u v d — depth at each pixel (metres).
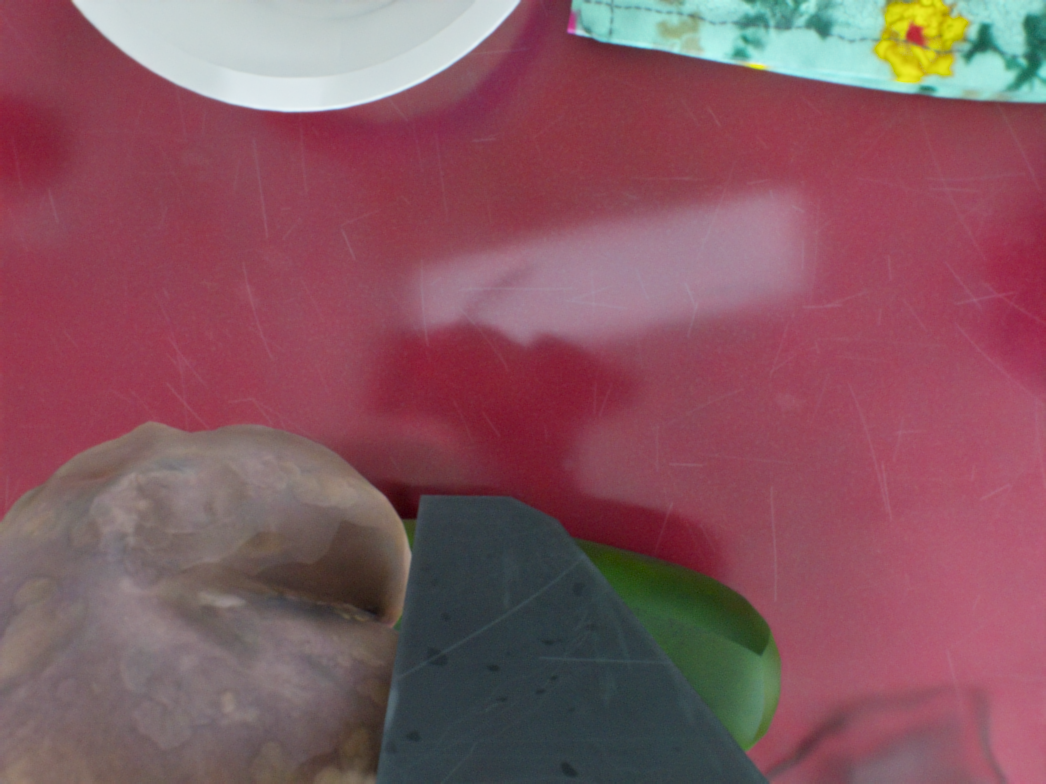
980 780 0.264
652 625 0.212
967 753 0.264
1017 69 0.230
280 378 0.260
